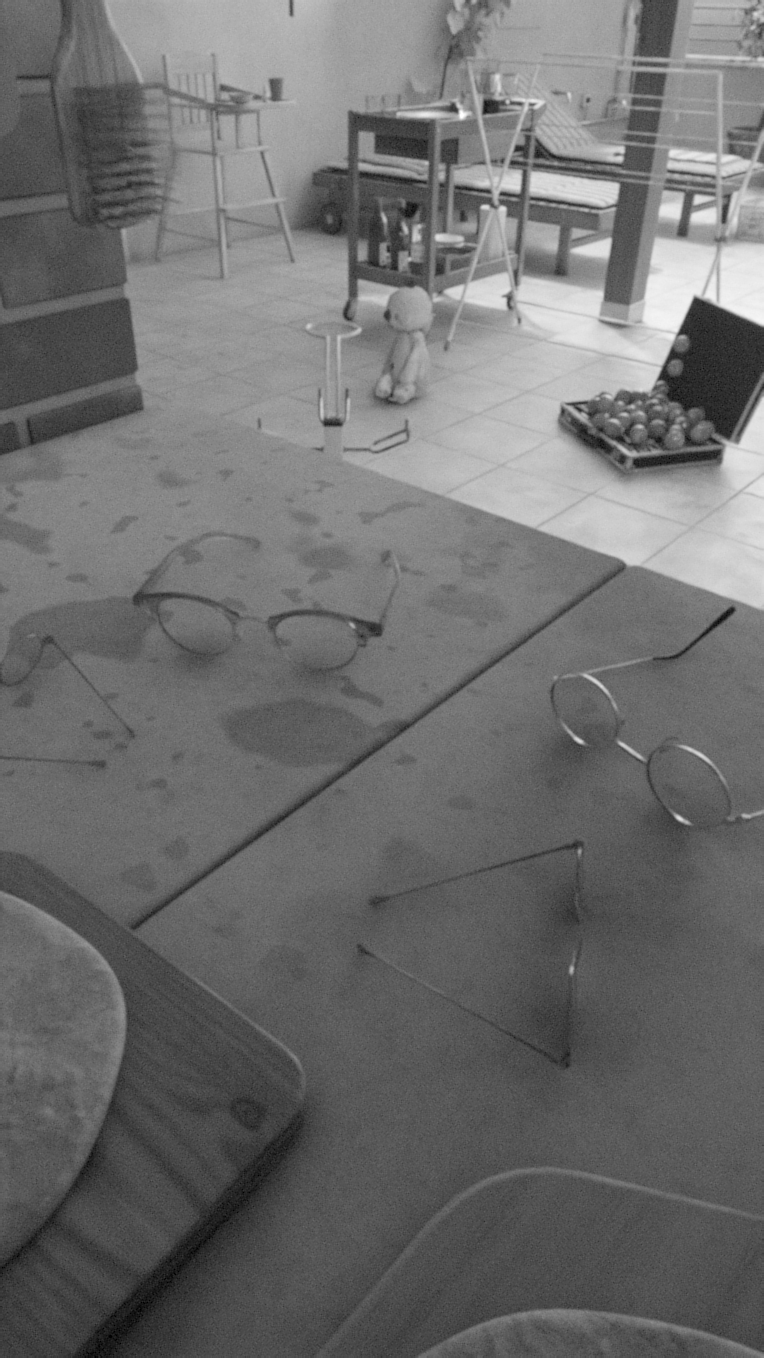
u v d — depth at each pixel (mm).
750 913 411
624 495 2868
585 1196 302
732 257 5534
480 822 454
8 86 599
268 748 496
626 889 421
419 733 508
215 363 3819
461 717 520
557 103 6659
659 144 3951
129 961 364
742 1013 371
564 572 653
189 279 4916
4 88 597
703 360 3193
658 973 385
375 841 442
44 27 703
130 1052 333
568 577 647
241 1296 288
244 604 612
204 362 3827
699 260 5460
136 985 355
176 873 424
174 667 554
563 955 392
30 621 591
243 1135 309
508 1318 268
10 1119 305
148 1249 281
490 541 688
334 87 5805
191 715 517
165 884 419
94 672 548
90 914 382
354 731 508
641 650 576
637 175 4029
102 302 827
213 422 869
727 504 2828
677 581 645
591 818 457
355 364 3840
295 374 3727
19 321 776
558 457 3097
